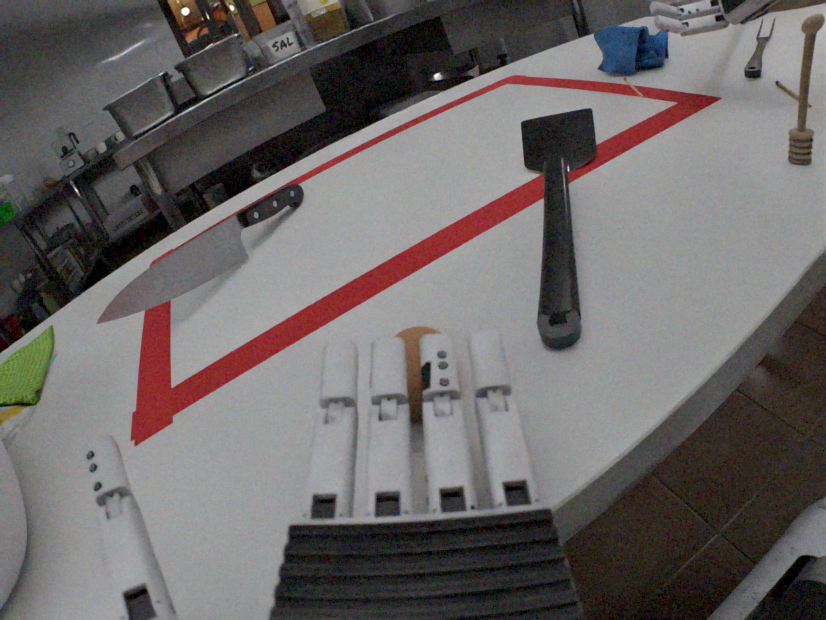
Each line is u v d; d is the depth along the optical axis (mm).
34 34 3234
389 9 1014
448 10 1010
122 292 375
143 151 871
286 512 230
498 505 139
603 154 425
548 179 351
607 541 812
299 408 292
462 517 127
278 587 103
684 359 217
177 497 262
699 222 295
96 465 147
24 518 264
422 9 986
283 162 1732
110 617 200
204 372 365
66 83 3510
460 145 573
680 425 209
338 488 147
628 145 423
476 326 296
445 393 181
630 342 240
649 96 513
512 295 307
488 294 317
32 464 349
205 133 986
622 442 196
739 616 351
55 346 570
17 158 3555
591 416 214
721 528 726
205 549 224
